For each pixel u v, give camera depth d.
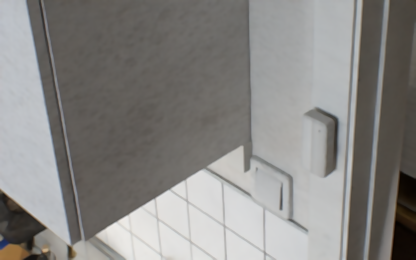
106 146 1.129
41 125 1.063
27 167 1.158
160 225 1.698
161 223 1.691
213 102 1.251
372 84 1.150
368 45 1.104
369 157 1.226
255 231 1.447
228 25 1.206
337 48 1.112
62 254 1.929
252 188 1.395
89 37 1.034
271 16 1.193
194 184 1.531
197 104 1.227
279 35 1.198
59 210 1.139
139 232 1.783
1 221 1.682
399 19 1.118
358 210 1.267
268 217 1.400
